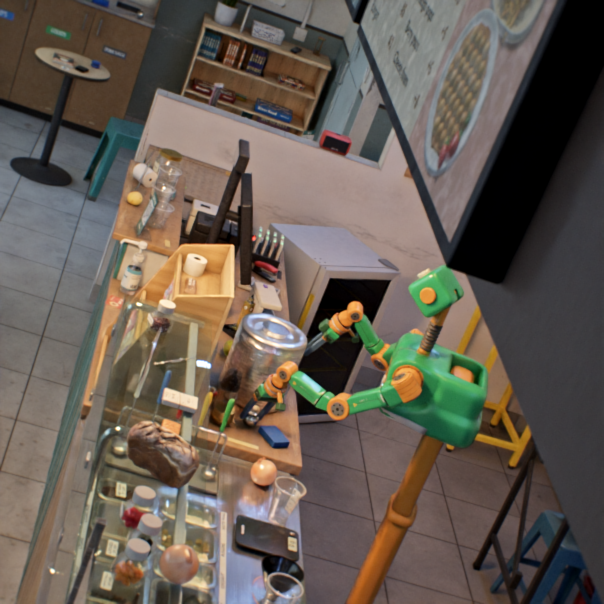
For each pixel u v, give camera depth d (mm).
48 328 6215
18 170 7848
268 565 3440
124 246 4718
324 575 5183
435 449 4048
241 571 3505
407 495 4117
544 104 1205
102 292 5316
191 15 9043
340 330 4318
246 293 5086
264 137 6324
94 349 4377
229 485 3872
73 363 5996
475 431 3936
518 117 1209
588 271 1081
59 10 8533
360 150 7839
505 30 1320
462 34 1488
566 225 1161
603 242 1069
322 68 9146
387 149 6400
